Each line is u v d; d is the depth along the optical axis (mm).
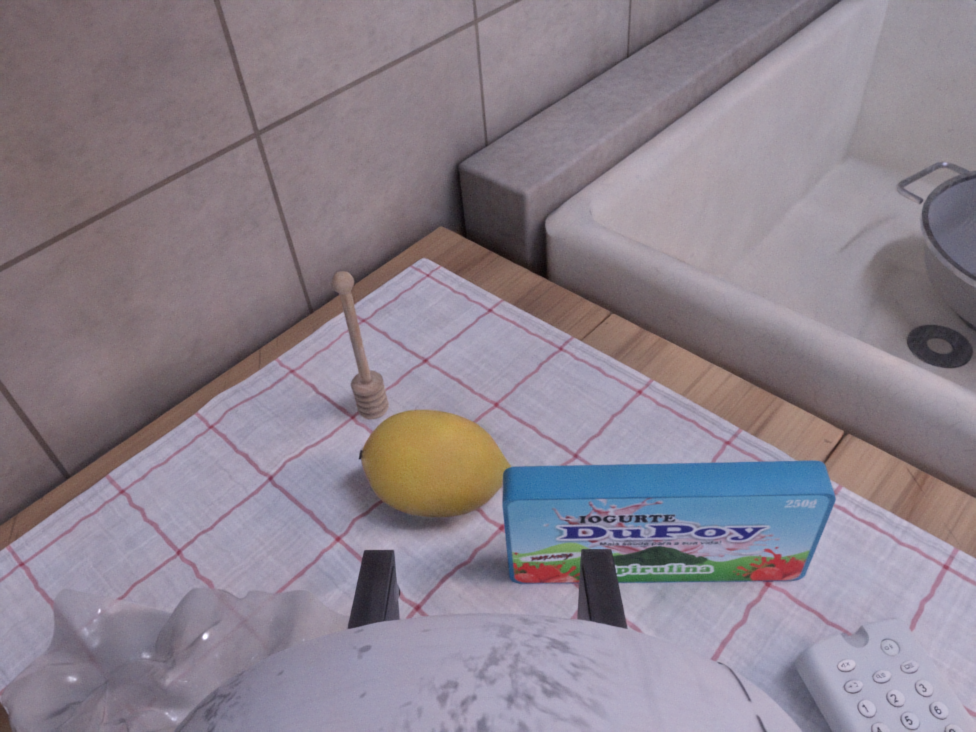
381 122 570
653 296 571
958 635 381
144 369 515
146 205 464
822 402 516
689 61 739
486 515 451
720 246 846
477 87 628
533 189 612
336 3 498
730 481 361
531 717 67
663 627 395
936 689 340
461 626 78
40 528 467
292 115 512
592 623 81
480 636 76
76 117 412
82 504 477
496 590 416
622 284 587
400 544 437
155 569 442
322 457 488
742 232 876
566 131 666
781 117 812
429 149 619
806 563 394
